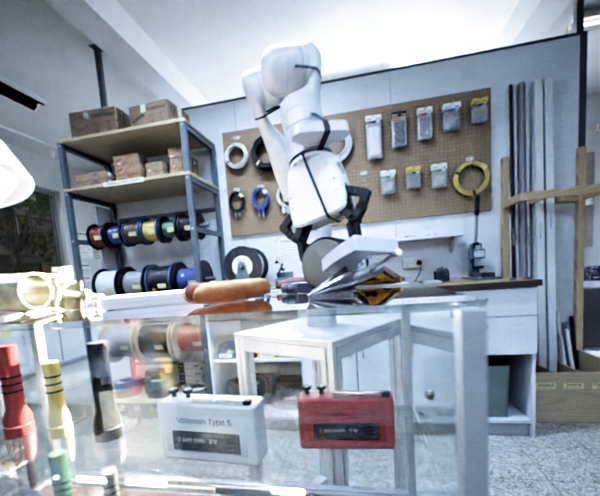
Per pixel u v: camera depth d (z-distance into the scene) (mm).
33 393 3417
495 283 1794
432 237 2264
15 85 3196
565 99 2170
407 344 747
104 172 2377
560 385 2011
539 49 2166
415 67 2315
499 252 2348
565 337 2294
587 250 4514
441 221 2397
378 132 2325
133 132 2281
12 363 686
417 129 2336
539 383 2032
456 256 2405
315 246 542
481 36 3041
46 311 867
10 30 2552
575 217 2225
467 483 322
